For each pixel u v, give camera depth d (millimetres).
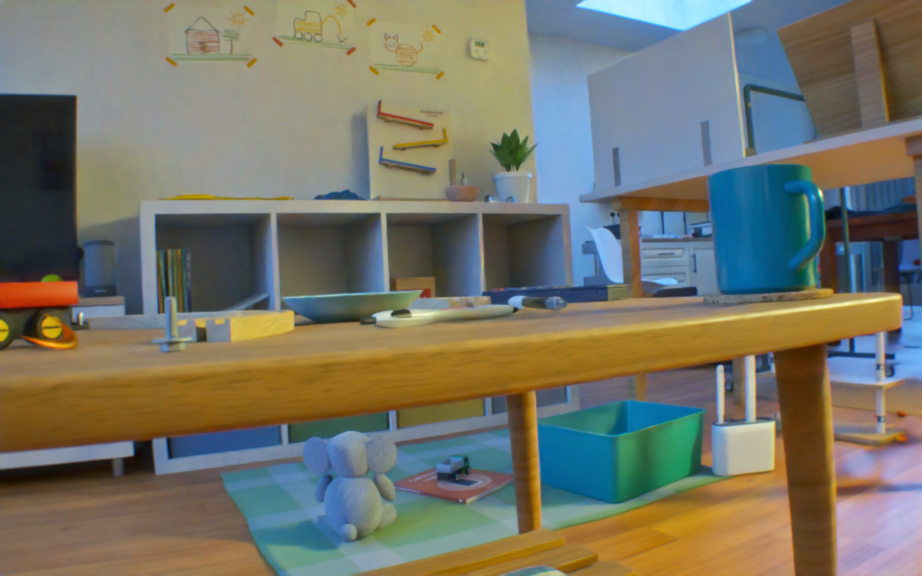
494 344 279
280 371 237
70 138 1861
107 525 1332
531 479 842
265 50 2332
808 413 464
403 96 2579
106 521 1358
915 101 1332
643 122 2013
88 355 281
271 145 2333
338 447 1224
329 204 2023
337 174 2444
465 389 271
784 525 1153
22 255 1789
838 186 2017
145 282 1767
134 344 350
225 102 2261
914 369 2710
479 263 2269
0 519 1344
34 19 1966
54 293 364
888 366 2548
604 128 2180
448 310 438
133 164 2112
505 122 2793
